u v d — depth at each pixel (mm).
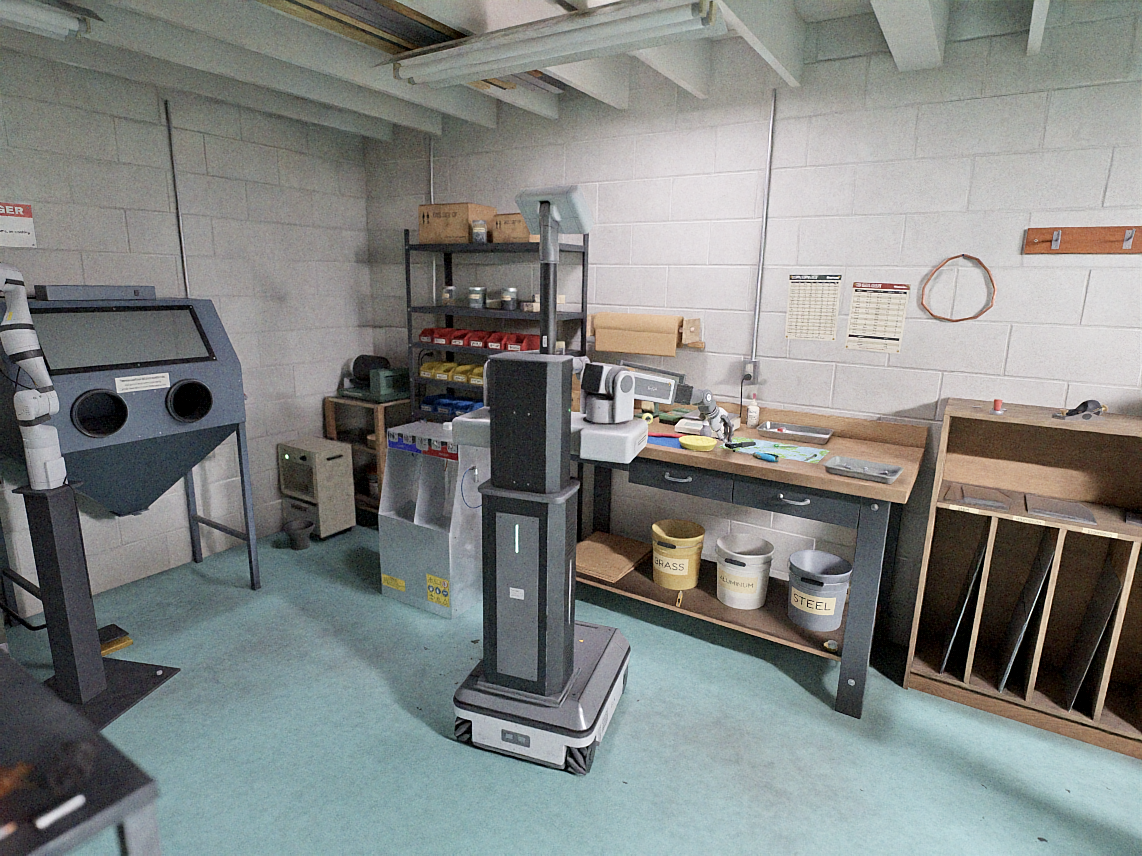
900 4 1867
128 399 2586
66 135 2771
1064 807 1948
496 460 1891
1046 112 2246
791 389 2886
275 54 2411
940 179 2445
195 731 2194
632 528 3470
